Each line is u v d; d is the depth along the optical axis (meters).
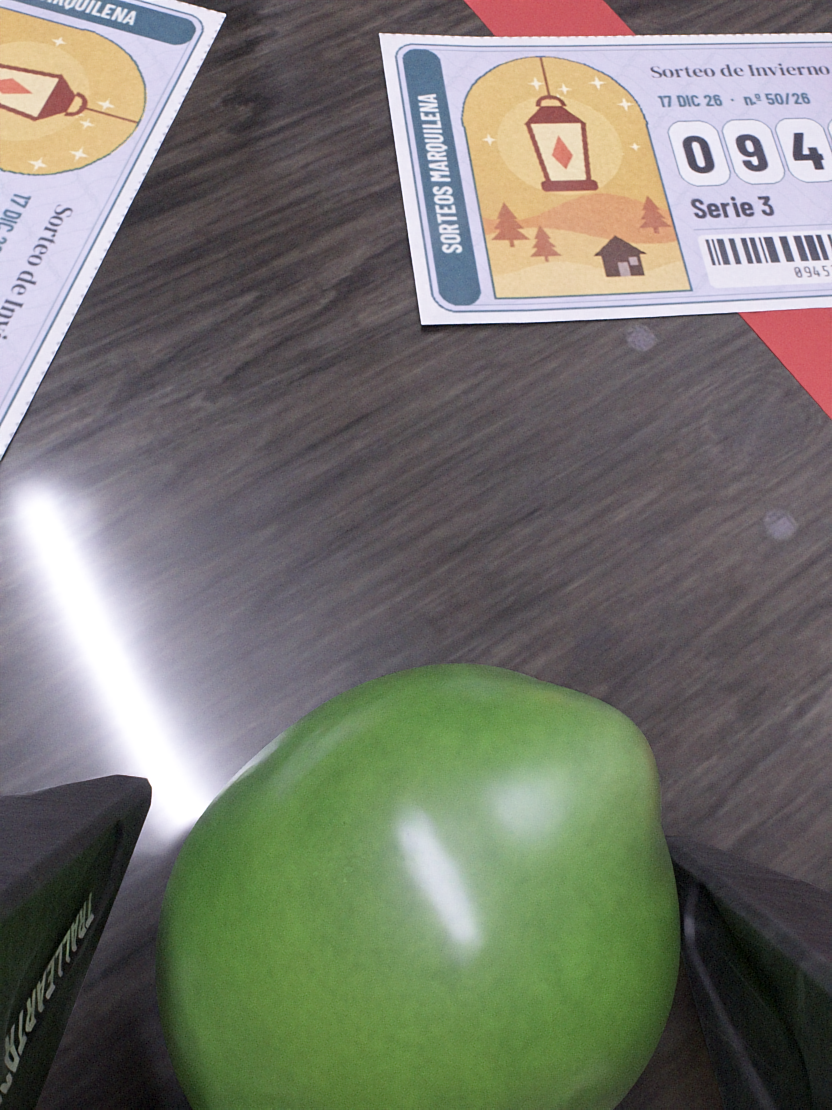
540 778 0.070
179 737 0.122
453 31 0.174
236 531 0.133
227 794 0.085
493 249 0.155
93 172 0.154
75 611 0.127
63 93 0.160
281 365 0.144
